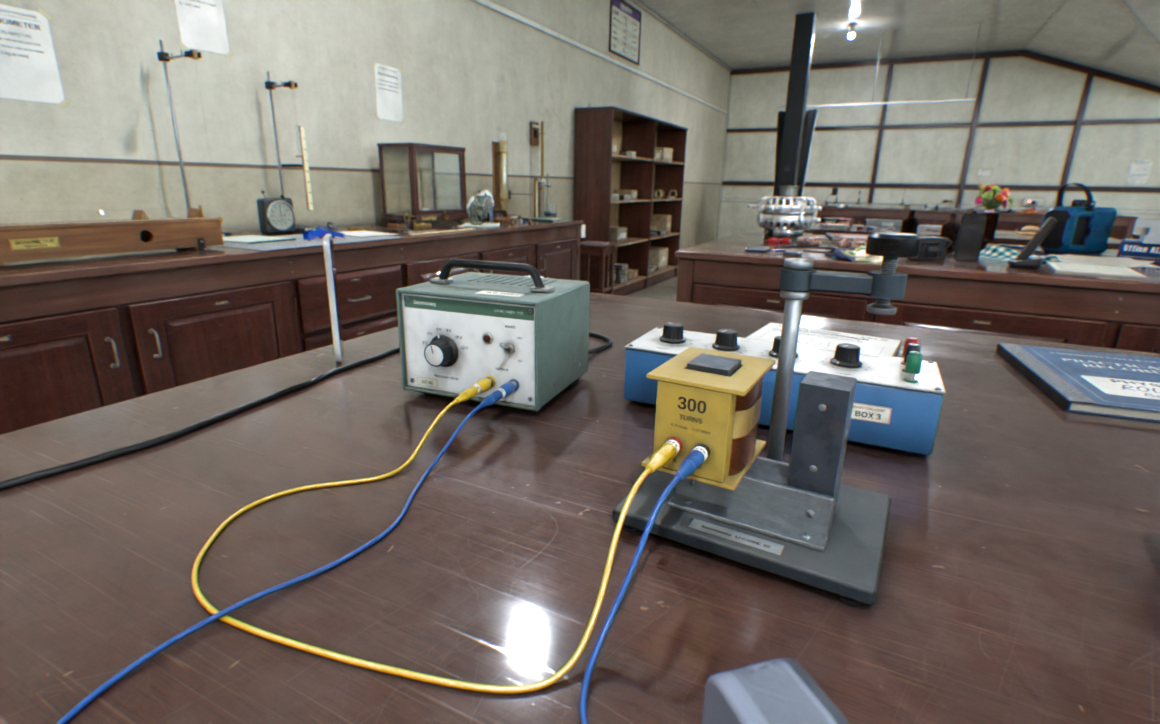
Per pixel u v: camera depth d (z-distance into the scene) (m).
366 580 0.360
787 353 0.436
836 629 0.328
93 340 1.671
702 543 0.385
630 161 6.438
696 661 0.304
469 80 4.107
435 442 0.553
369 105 3.381
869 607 0.345
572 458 0.526
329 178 3.216
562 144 5.351
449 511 0.438
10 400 1.527
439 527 0.417
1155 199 7.829
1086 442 0.580
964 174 8.693
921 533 0.421
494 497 0.458
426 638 0.316
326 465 0.505
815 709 0.161
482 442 0.555
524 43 4.611
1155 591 0.364
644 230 6.559
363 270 2.511
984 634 0.326
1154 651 0.316
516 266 0.633
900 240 0.383
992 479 0.502
